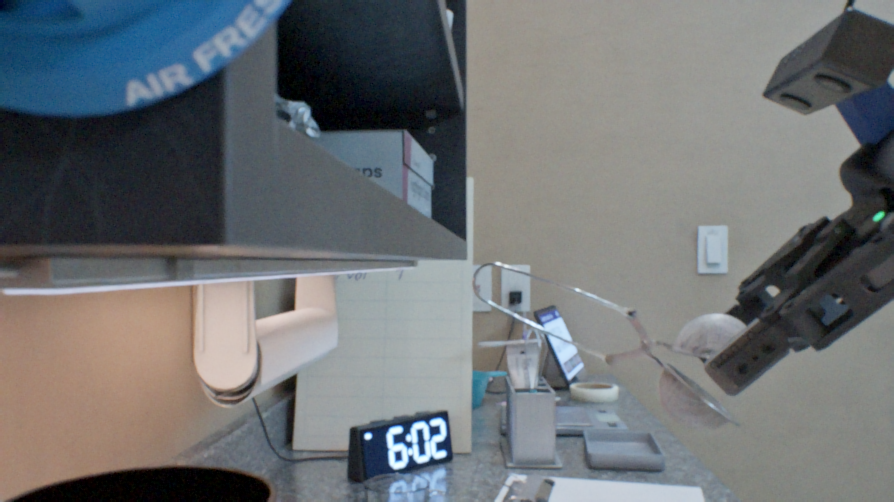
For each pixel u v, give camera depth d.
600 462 1.006
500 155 1.876
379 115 0.870
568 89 1.862
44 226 0.100
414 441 1.006
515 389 1.059
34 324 0.558
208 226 0.098
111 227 0.099
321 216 0.149
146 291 0.736
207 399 0.891
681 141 1.842
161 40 0.092
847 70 0.339
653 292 1.850
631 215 1.853
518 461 1.010
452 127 0.864
